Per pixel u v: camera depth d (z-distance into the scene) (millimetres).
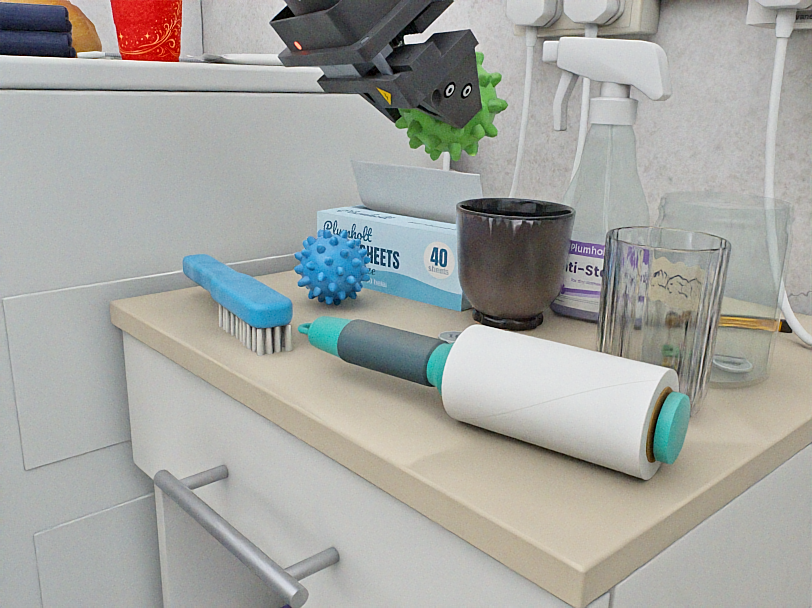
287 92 725
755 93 653
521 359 377
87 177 613
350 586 437
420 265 637
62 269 616
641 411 338
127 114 623
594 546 309
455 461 375
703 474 369
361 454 392
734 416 435
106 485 685
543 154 830
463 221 556
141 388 625
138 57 655
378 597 417
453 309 625
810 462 456
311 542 461
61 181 601
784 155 644
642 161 743
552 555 304
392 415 424
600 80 561
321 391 454
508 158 867
